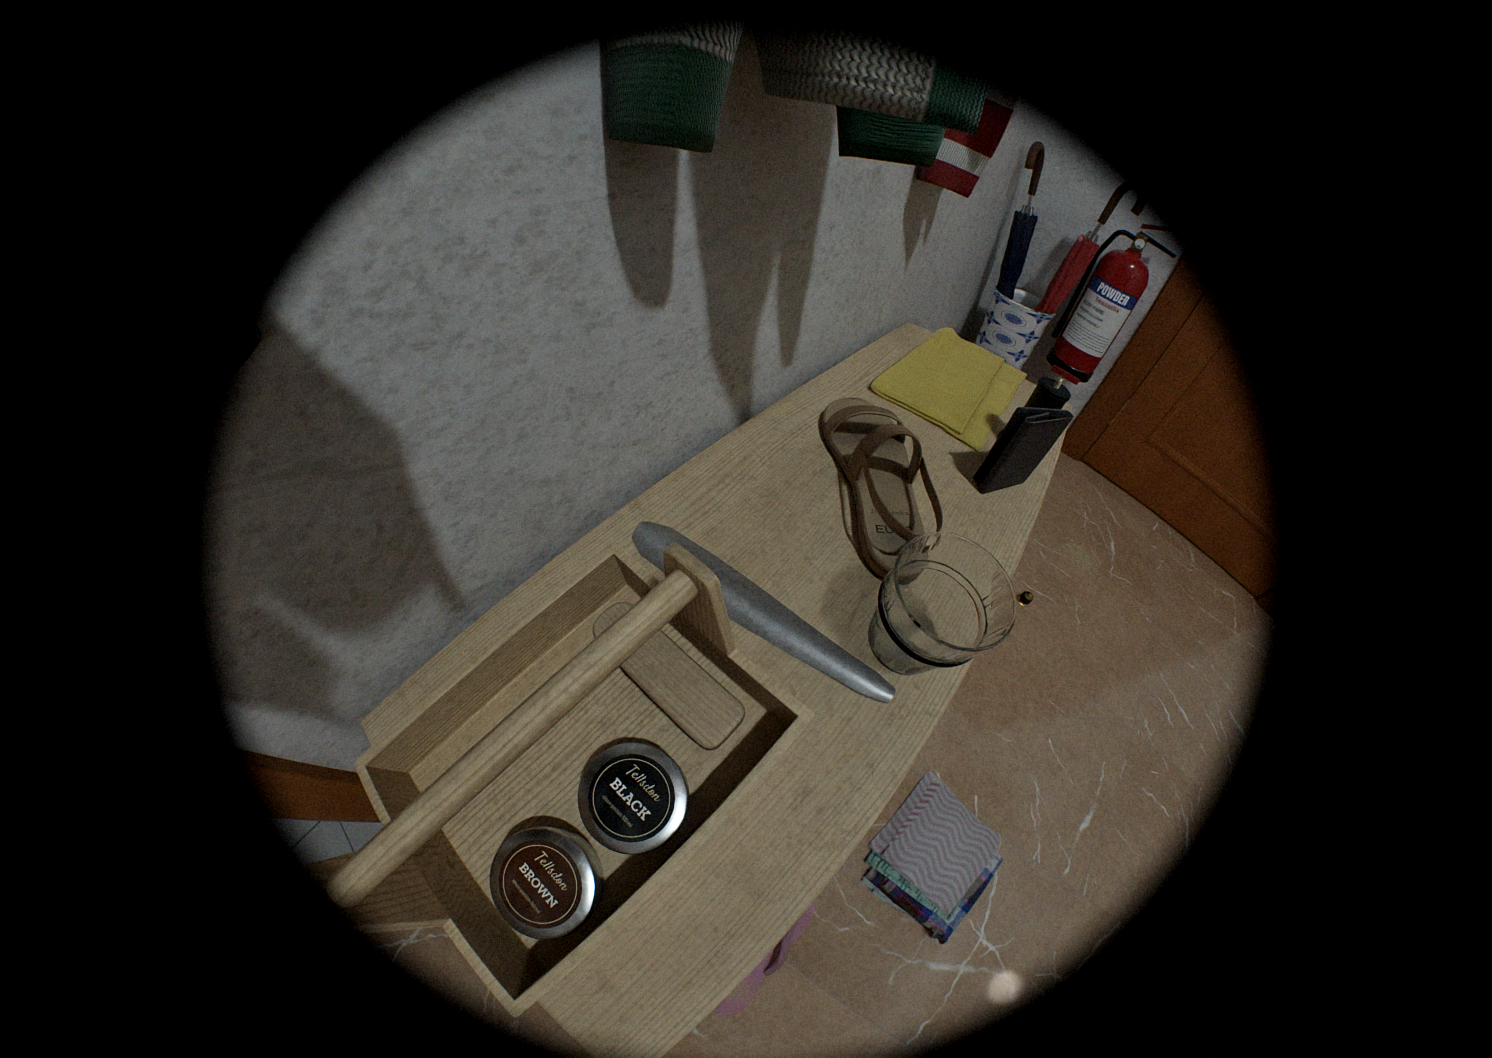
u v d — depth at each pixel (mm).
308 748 229
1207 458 824
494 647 241
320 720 231
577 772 243
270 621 171
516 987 137
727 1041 388
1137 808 564
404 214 126
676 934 193
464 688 235
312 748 233
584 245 210
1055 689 726
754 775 207
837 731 271
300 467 153
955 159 353
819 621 321
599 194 192
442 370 194
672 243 256
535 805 228
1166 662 749
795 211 317
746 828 233
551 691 160
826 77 127
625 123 147
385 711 256
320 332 128
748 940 192
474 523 277
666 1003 166
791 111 230
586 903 178
